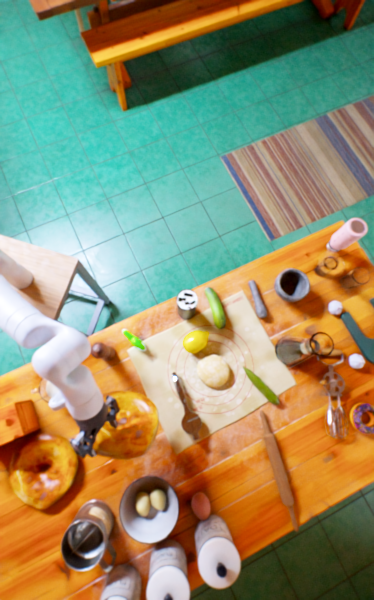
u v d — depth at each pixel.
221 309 1.117
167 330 1.138
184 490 1.010
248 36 2.702
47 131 2.403
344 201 2.314
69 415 1.057
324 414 1.080
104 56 2.027
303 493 1.017
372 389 1.106
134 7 2.297
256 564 1.728
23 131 2.397
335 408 1.086
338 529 1.782
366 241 2.243
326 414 1.081
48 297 1.292
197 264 2.164
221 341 1.132
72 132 2.407
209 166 2.364
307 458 1.044
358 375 1.117
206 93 2.536
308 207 2.293
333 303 1.147
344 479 1.030
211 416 1.067
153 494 0.971
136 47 2.053
